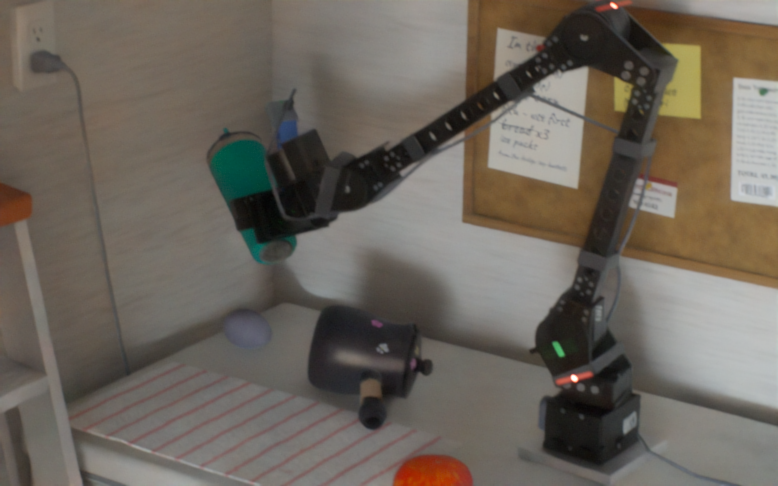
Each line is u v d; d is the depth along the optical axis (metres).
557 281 2.846
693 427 2.607
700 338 2.734
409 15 2.872
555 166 2.785
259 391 2.702
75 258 2.740
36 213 2.655
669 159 2.678
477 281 2.928
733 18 2.579
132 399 2.667
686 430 2.598
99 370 2.832
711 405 2.752
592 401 2.459
